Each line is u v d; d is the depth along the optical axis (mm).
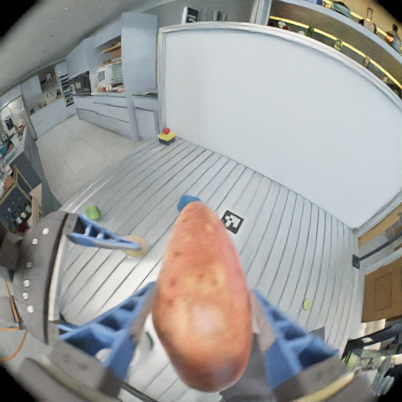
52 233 88
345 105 292
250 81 435
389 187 311
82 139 2369
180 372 56
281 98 423
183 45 416
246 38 308
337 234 534
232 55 384
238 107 539
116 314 51
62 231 101
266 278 403
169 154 717
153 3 695
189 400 145
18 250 53
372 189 381
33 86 1431
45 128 2663
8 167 536
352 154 379
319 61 246
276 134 533
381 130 239
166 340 67
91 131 2587
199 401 145
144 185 577
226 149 722
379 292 749
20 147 718
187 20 825
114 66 1870
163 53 466
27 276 52
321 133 418
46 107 2305
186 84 566
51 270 74
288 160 577
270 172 671
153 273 382
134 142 2270
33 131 2214
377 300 712
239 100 515
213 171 669
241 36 309
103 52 1390
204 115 648
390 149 243
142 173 617
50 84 2090
